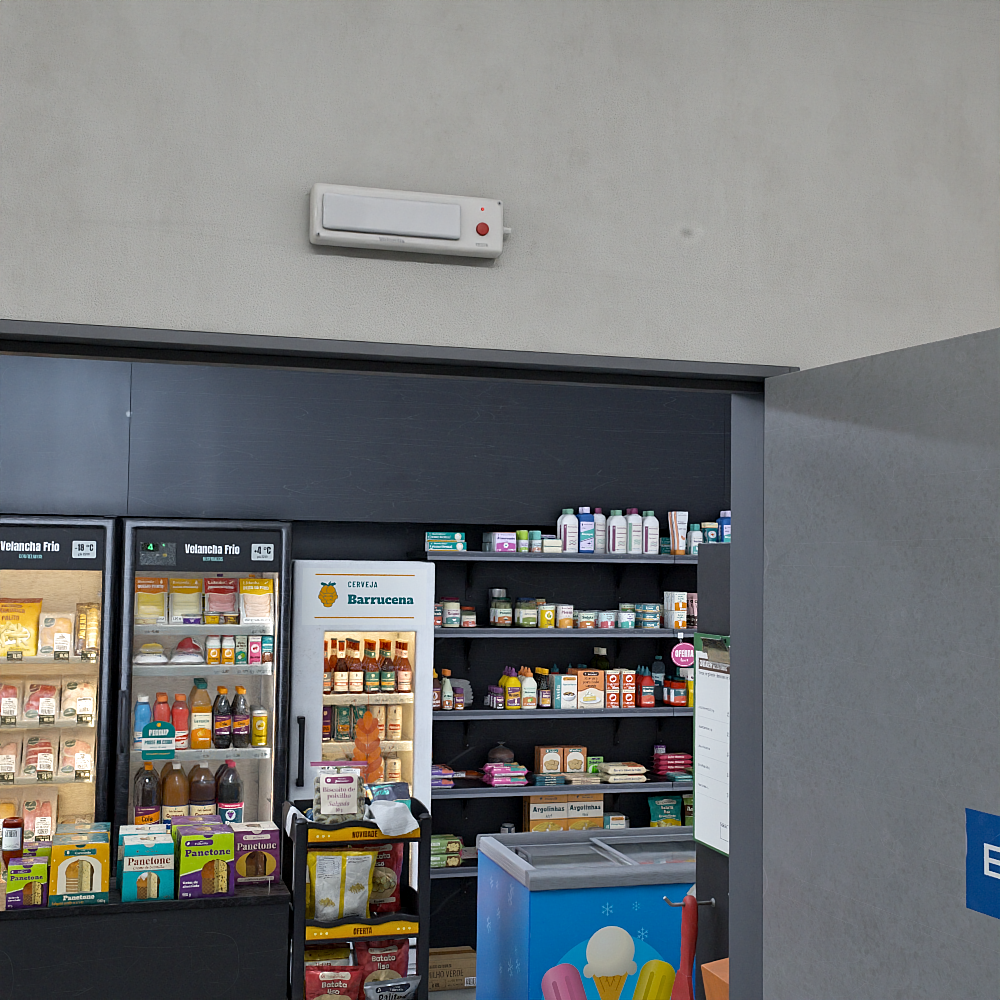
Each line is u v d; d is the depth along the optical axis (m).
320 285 1.474
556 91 1.558
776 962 1.541
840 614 1.449
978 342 1.269
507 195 1.537
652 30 1.594
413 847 5.704
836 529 1.460
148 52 1.435
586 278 1.559
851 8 1.667
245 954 4.102
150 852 4.059
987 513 1.251
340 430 6.068
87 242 1.410
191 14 1.449
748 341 1.612
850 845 1.422
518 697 6.120
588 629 6.213
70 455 5.750
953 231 1.694
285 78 1.473
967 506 1.275
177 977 4.046
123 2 1.430
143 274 1.424
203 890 4.087
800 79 1.644
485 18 1.538
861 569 1.418
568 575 6.650
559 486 6.340
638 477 6.450
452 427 6.210
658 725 6.744
